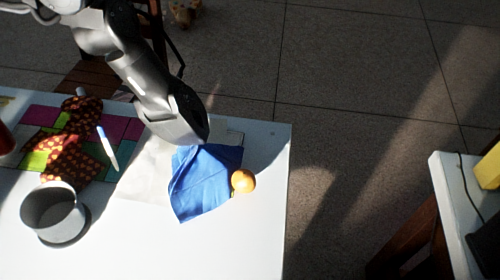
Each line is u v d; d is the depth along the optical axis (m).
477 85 2.108
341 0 2.618
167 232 0.656
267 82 2.032
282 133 0.819
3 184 0.699
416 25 2.466
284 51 2.216
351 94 2.005
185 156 0.668
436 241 0.944
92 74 1.344
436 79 2.122
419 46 2.317
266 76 2.064
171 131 0.597
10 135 0.725
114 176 0.714
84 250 0.628
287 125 0.835
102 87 1.305
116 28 0.454
